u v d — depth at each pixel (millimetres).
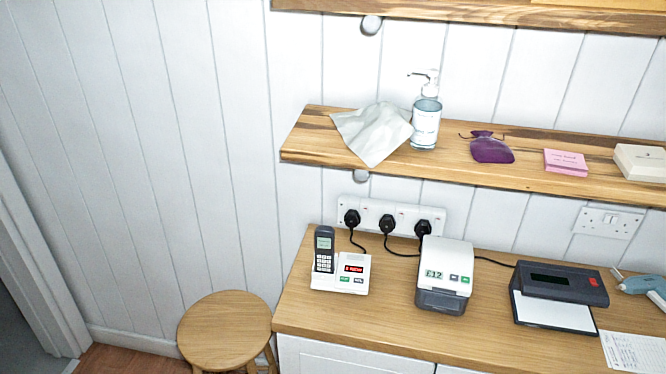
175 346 1946
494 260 1253
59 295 1813
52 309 1804
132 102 1265
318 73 1098
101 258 1717
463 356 1014
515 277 1129
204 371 1953
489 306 1129
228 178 1353
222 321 1420
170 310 1821
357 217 1268
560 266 1100
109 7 1114
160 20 1105
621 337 1057
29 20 1183
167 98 1233
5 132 1438
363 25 786
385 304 1131
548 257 1272
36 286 1715
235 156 1299
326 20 1021
